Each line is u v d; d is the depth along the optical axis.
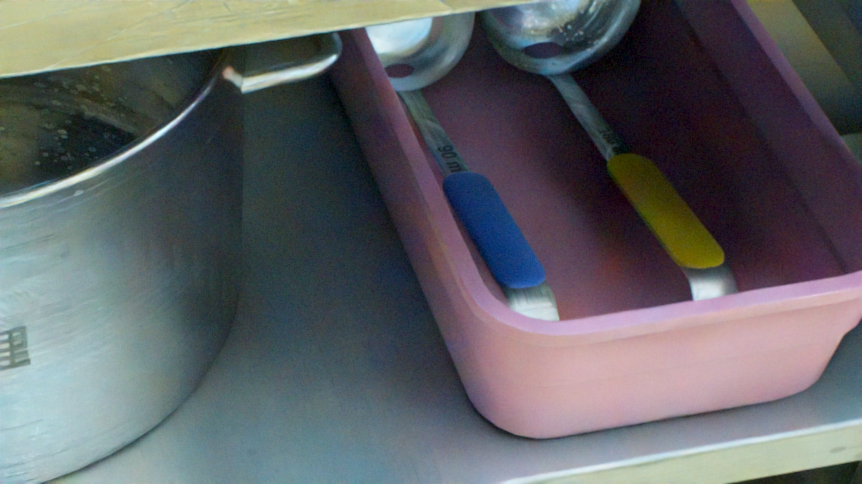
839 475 1.259
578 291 0.871
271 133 0.953
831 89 1.419
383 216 0.911
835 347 0.807
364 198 0.920
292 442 0.816
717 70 0.903
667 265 0.882
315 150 0.944
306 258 0.892
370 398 0.833
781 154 0.855
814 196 0.831
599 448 0.811
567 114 0.955
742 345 0.777
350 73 0.907
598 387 0.783
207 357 0.829
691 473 0.821
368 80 0.852
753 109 0.875
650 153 0.935
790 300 0.751
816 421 0.820
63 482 0.803
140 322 0.761
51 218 0.687
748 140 0.879
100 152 0.941
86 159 0.937
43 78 0.954
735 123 0.889
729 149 0.898
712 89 0.907
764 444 0.816
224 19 0.536
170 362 0.797
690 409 0.812
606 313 0.862
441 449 0.812
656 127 0.948
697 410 0.814
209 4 0.531
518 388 0.782
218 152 0.749
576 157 0.933
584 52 0.980
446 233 0.778
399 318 0.865
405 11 0.547
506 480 0.801
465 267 0.765
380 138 0.873
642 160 0.899
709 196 0.912
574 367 0.765
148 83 0.916
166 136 0.701
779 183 0.856
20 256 0.694
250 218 0.911
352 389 0.836
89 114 0.959
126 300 0.744
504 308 0.749
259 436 0.819
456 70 0.980
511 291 0.824
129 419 0.799
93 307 0.734
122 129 0.952
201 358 0.823
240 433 0.820
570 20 0.995
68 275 0.713
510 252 0.843
